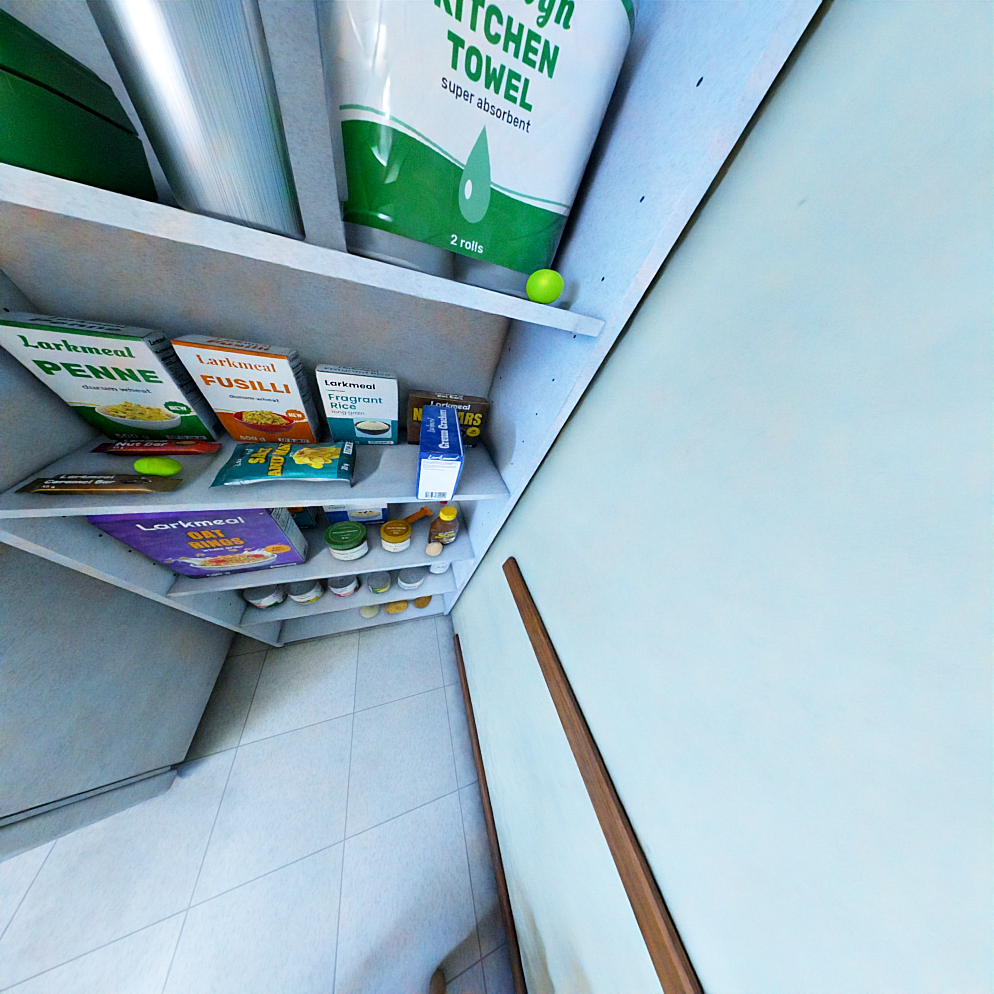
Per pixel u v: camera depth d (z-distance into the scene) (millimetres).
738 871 201
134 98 150
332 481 417
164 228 155
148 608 638
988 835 114
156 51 136
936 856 126
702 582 218
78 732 492
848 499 147
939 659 124
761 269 179
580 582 363
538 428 391
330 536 567
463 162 222
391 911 637
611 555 309
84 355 305
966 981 120
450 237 258
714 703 213
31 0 201
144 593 467
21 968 515
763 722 184
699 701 223
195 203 178
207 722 814
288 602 795
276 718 851
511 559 550
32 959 522
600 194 266
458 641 1079
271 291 365
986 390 112
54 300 326
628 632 290
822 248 153
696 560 222
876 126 135
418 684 998
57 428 344
